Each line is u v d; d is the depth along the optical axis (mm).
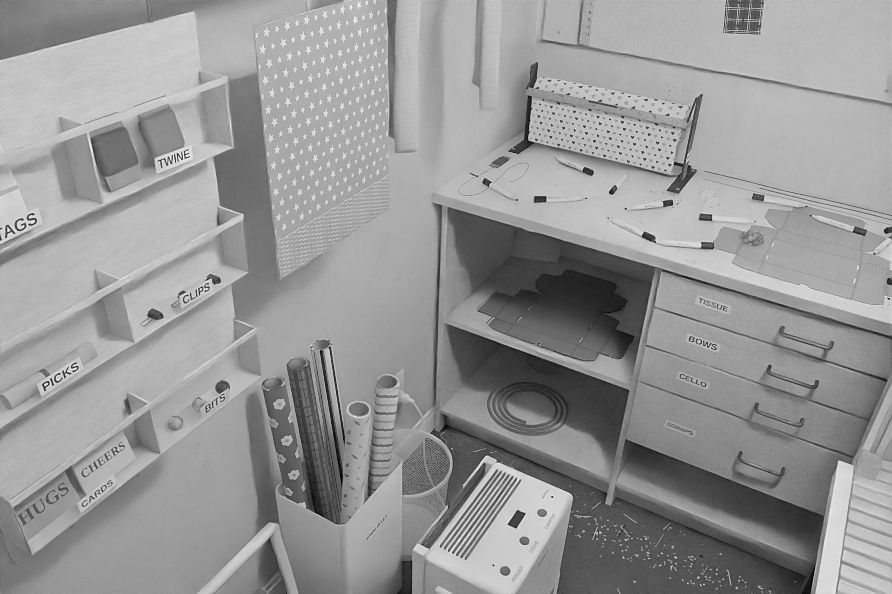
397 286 2109
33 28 999
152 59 935
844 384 1758
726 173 2289
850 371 1736
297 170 1245
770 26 2025
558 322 2343
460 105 2109
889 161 2040
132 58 909
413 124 1438
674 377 1994
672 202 2072
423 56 1866
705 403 1980
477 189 2135
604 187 2172
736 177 2264
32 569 1274
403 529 2069
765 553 2180
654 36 2195
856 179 2105
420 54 1852
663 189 2174
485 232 2435
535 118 2331
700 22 2113
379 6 1304
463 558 1567
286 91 1165
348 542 1695
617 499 2372
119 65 897
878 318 1641
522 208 2042
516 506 1689
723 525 2166
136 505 1455
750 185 2218
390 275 2055
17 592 1259
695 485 2295
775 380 1846
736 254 1862
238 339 1175
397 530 1924
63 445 995
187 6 1208
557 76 2428
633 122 2177
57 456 992
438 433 2602
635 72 2293
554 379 2707
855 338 1695
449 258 2261
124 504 1425
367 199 1452
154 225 1020
